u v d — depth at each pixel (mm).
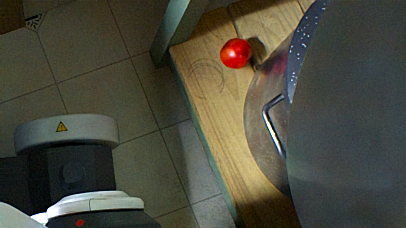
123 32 1312
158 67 1284
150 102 1284
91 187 1040
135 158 1264
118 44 1307
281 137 969
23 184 1085
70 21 1317
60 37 1311
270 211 1113
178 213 1243
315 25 897
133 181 1256
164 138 1271
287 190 1077
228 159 1130
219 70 1160
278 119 960
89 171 1045
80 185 1038
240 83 1155
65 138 1069
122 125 1276
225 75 1158
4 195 1082
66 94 1289
